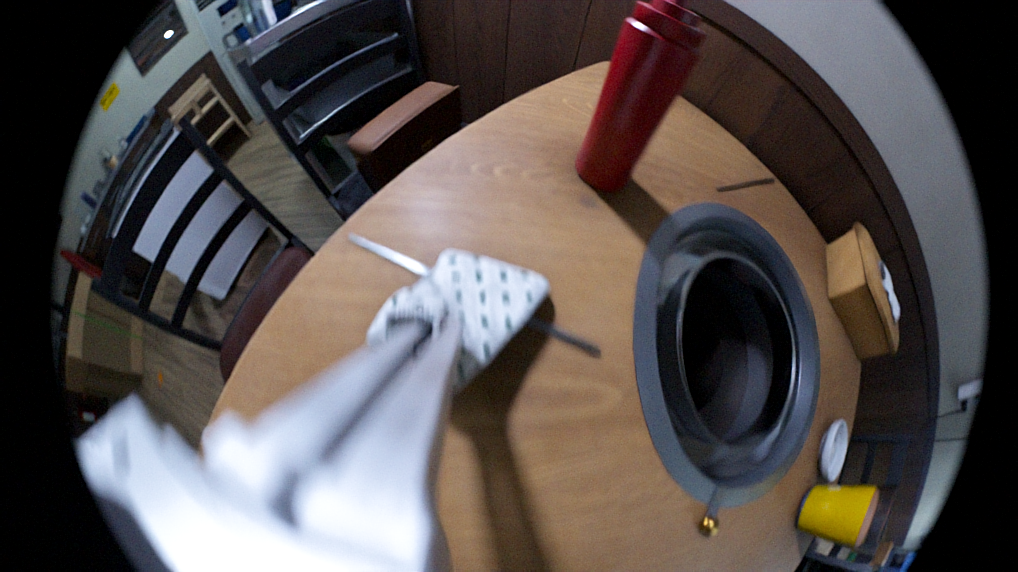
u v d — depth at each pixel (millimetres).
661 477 163
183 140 146
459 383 125
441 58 598
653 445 171
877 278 145
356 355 172
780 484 158
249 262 894
